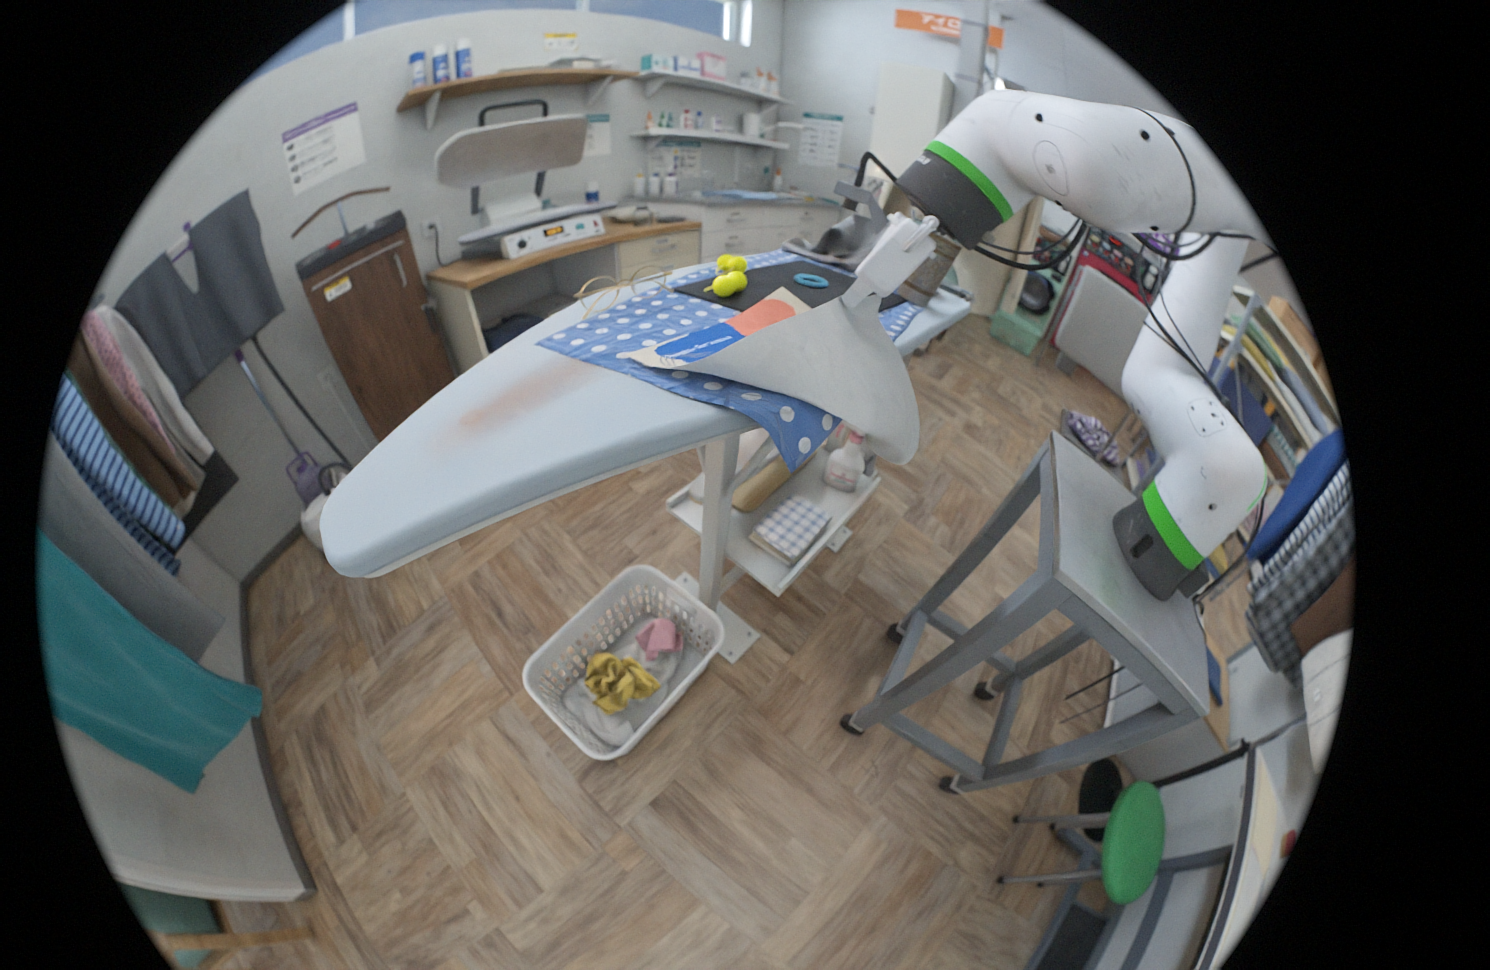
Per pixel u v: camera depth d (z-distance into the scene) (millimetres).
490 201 1077
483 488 249
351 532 228
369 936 515
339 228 692
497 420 293
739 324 389
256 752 692
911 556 1273
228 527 921
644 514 1346
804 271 548
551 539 1283
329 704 901
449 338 1345
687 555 1256
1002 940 543
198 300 316
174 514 346
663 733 954
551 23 454
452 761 869
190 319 323
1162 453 263
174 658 258
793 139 1587
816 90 1186
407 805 778
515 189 1106
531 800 837
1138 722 312
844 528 1324
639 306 427
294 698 886
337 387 1118
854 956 606
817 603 1168
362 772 804
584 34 576
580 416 292
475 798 822
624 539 1287
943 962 549
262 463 971
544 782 866
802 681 1035
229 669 758
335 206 612
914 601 1174
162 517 282
